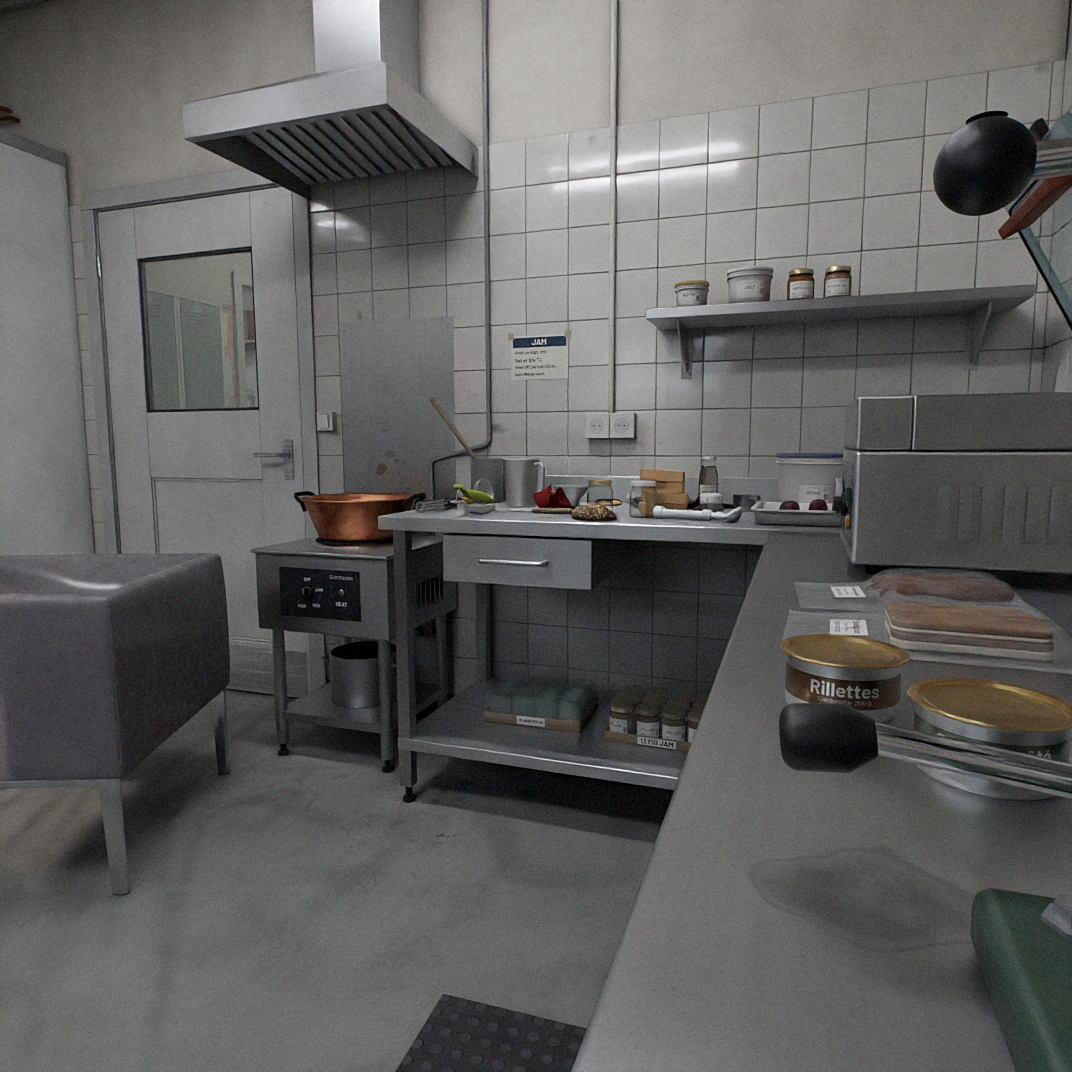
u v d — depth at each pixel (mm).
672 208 2402
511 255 2598
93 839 2025
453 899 1752
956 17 2094
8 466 3021
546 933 1630
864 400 1099
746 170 2316
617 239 2471
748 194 2322
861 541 1122
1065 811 413
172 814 2160
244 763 2503
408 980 1489
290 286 2910
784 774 460
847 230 2242
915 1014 267
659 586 2556
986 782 429
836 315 2182
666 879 350
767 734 523
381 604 2326
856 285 2251
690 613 2531
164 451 3211
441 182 2654
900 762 476
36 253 3099
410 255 2725
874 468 1105
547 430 2626
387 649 2379
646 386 2494
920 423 1078
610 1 2397
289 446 2990
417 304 2738
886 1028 261
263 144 2463
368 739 2702
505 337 2639
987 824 399
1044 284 2093
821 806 419
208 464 3141
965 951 300
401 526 2089
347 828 2077
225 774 2420
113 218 3161
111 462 3308
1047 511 1038
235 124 2191
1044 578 1112
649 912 325
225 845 1992
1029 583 1074
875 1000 274
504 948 1582
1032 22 2038
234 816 2147
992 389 2164
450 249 2671
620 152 2437
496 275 2625
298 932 1636
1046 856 368
